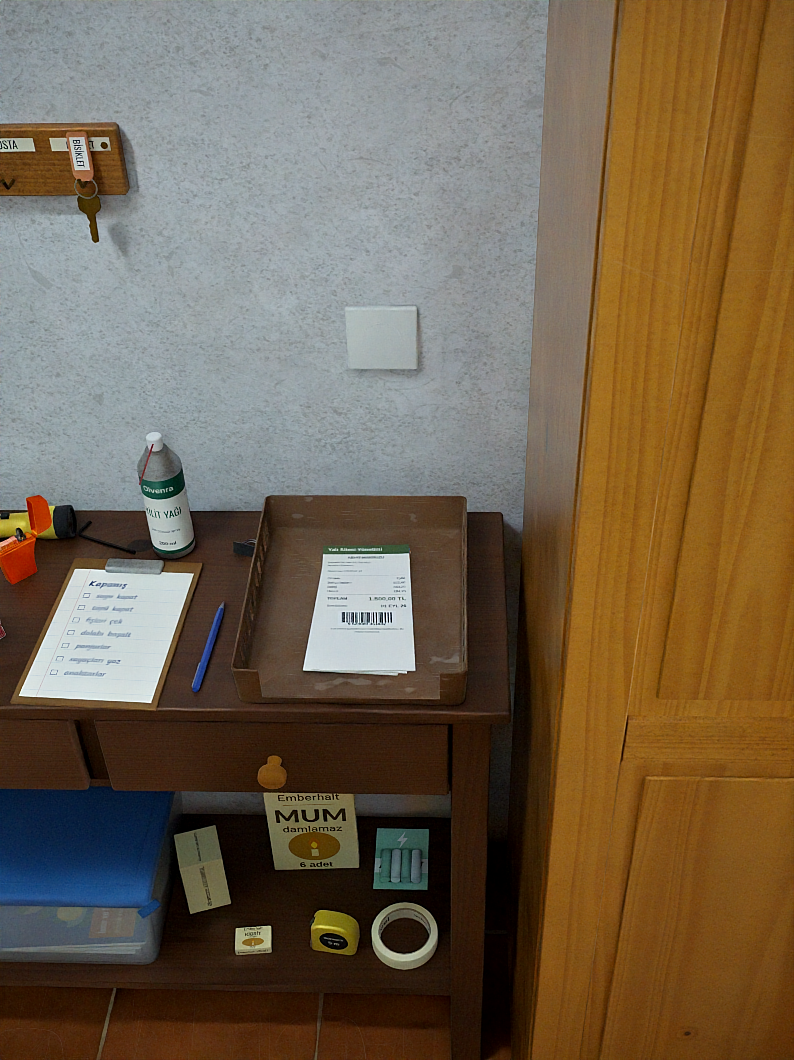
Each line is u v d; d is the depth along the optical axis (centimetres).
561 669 100.4
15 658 137.6
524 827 150.1
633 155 70.2
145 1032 187.0
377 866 186.8
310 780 138.4
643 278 75.2
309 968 174.0
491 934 198.4
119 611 142.6
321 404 148.0
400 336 140.3
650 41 66.1
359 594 142.6
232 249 135.2
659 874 115.0
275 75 122.7
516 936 168.3
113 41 121.2
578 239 86.4
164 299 139.6
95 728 137.1
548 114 115.5
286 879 185.5
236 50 121.3
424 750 134.3
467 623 132.2
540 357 125.1
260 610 141.9
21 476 157.0
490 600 142.8
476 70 121.6
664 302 76.2
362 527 152.7
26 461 155.4
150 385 147.2
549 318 113.1
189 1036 186.3
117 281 138.3
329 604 141.1
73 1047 185.5
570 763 104.9
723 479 85.1
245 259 135.9
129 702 131.5
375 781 138.1
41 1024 188.5
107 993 192.2
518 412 147.6
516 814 169.7
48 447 153.8
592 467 84.6
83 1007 190.5
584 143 82.6
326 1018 188.0
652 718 101.3
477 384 145.3
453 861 149.9
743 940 121.6
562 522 98.3
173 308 140.3
